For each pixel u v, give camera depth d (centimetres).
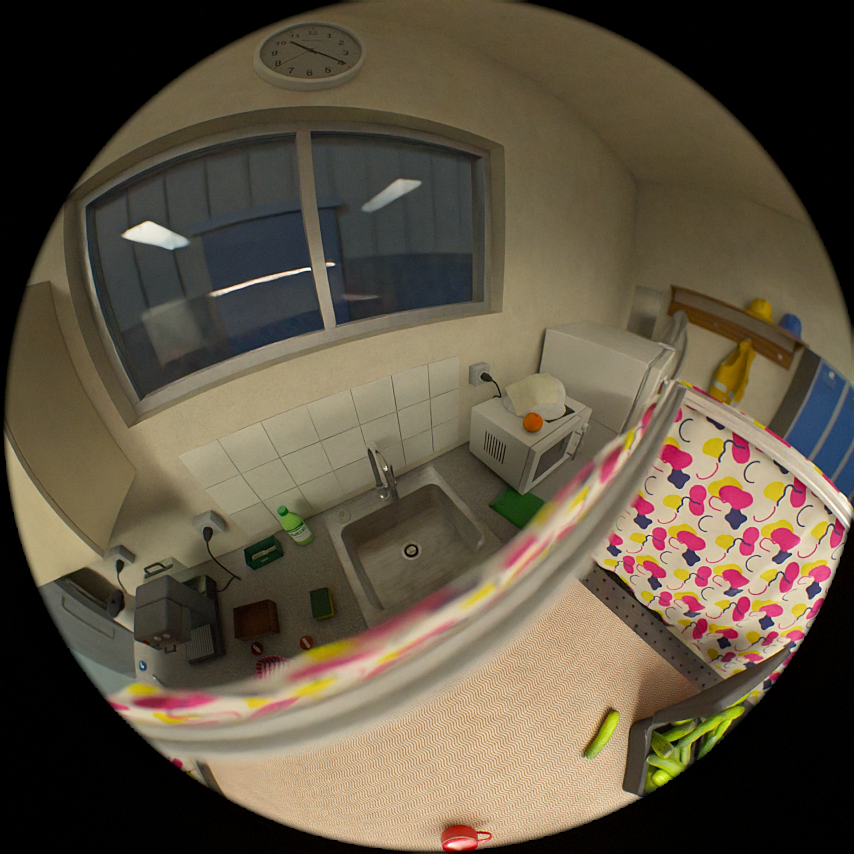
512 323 102.4
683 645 36.7
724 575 30.1
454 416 109.3
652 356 82.8
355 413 79.8
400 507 100.3
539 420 82.1
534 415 83.4
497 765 24.3
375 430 88.1
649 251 130.3
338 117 33.6
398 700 8.0
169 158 16.9
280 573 68.9
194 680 29.5
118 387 34.6
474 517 88.3
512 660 50.5
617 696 32.9
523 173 64.7
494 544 78.4
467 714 38.6
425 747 30.7
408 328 76.4
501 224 75.5
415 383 88.1
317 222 50.6
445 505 103.0
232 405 55.4
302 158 37.8
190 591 44.6
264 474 69.6
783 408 66.9
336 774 20.6
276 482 73.6
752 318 78.7
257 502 72.1
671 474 43.1
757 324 76.5
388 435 92.8
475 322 90.6
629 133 52.1
